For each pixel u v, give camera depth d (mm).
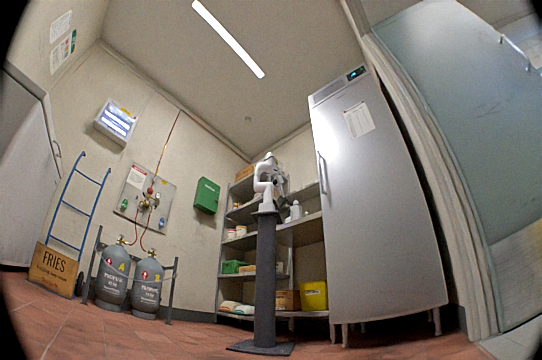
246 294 2410
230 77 2290
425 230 805
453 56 740
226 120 2864
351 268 1015
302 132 2898
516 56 428
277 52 2044
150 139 2000
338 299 989
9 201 315
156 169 1962
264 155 3340
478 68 611
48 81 851
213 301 2108
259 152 3464
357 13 1244
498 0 862
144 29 1612
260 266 1222
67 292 680
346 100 1531
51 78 882
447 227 693
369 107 1340
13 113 287
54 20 571
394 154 1080
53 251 669
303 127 2883
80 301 773
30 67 529
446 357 373
